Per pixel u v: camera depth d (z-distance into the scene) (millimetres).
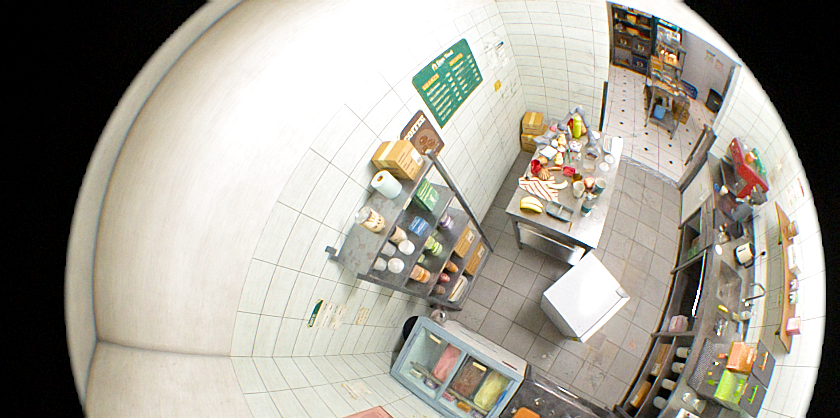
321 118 716
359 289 1532
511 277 2400
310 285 1166
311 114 664
